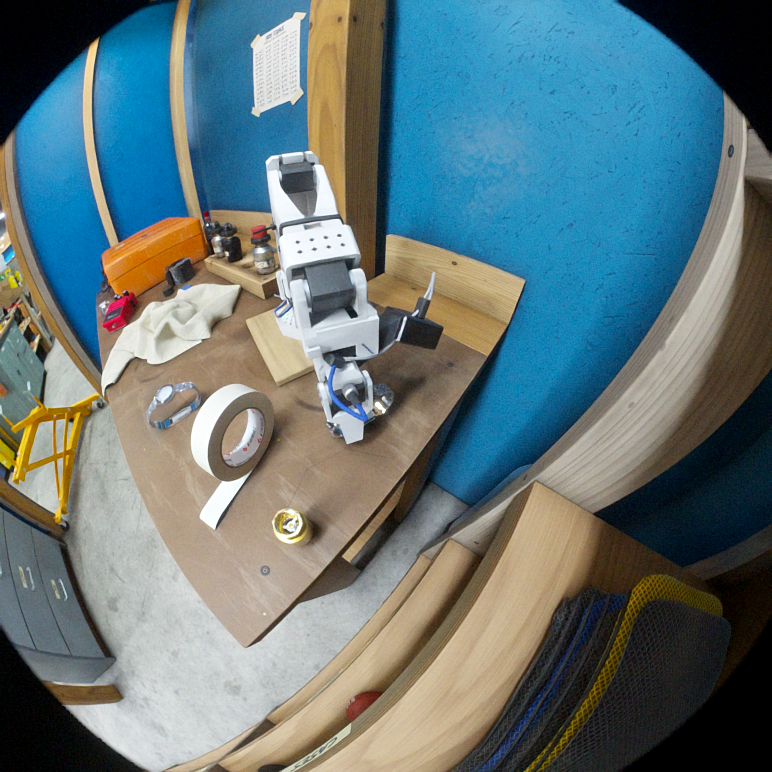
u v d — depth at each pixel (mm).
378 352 221
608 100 124
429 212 440
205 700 388
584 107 158
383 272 606
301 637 689
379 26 150
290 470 269
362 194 395
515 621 157
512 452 704
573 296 371
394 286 534
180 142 570
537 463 272
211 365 367
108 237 567
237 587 183
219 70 338
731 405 74
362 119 287
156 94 339
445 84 242
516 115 231
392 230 515
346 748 74
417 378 364
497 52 155
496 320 472
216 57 290
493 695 109
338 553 218
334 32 144
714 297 64
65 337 566
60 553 510
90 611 442
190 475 251
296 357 364
